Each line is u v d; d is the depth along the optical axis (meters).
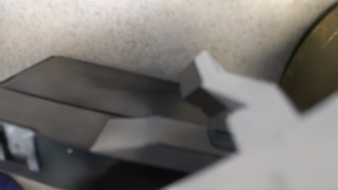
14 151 0.068
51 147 0.063
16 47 0.127
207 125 0.090
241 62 0.124
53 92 0.084
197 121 0.091
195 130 0.070
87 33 0.120
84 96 0.087
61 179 0.071
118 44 0.123
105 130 0.071
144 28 0.117
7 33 0.122
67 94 0.085
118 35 0.120
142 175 0.066
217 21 0.113
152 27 0.117
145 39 0.120
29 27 0.120
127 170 0.065
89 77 0.105
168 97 0.106
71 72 0.106
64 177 0.070
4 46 0.127
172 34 0.118
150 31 0.118
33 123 0.065
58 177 0.070
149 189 0.070
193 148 0.061
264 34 0.114
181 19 0.114
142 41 0.121
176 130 0.067
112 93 0.096
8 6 0.113
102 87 0.099
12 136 0.064
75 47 0.125
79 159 0.064
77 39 0.122
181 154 0.060
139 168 0.065
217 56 0.123
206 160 0.061
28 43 0.125
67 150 0.063
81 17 0.116
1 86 0.078
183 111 0.096
